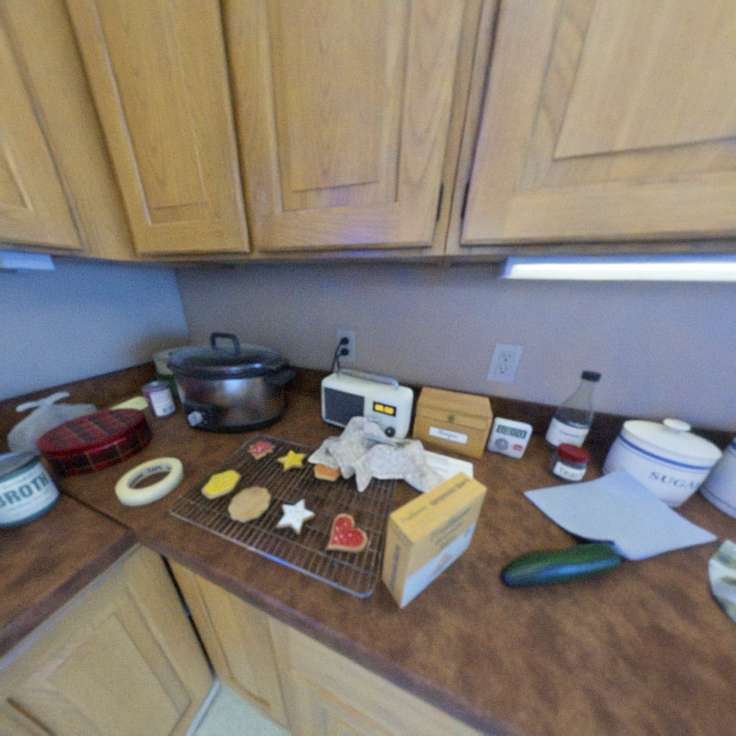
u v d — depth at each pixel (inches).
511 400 27.44
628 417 24.24
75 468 20.33
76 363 30.15
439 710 10.45
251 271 34.28
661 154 10.59
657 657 11.10
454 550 14.09
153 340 38.07
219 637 24.11
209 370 23.57
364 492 19.61
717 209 10.45
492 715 9.52
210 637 24.18
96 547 15.17
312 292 32.12
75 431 21.96
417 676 10.44
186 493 18.47
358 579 13.81
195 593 21.27
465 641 11.48
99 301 31.34
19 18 16.56
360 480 18.68
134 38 16.56
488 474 21.77
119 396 34.23
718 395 21.75
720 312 19.95
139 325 35.97
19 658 13.23
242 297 36.41
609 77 10.26
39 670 14.33
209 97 16.15
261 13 13.68
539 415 26.84
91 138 20.58
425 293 27.31
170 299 39.58
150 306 36.97
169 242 21.64
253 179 17.03
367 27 12.33
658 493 18.66
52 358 28.17
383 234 15.36
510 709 9.65
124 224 23.50
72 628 15.26
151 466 20.78
